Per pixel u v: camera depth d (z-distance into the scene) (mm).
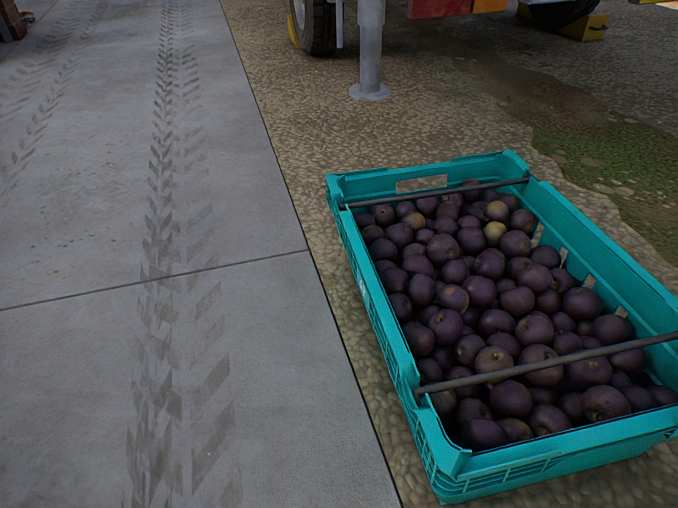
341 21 930
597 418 542
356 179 883
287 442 670
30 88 1840
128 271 969
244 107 1641
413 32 2355
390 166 1296
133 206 1161
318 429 685
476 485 474
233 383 750
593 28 2109
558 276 734
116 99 1728
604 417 530
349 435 676
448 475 437
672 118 1494
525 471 472
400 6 2813
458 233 815
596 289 718
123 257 1006
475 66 1928
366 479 627
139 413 712
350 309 873
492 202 839
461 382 526
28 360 795
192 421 699
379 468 638
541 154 1326
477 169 931
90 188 1234
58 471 644
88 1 3133
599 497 606
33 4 3096
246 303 889
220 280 942
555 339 623
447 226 825
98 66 2038
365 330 832
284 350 800
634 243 1006
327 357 786
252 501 608
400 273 713
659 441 603
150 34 2436
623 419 489
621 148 1341
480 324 678
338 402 719
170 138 1459
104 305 894
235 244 1033
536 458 453
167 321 858
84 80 1899
